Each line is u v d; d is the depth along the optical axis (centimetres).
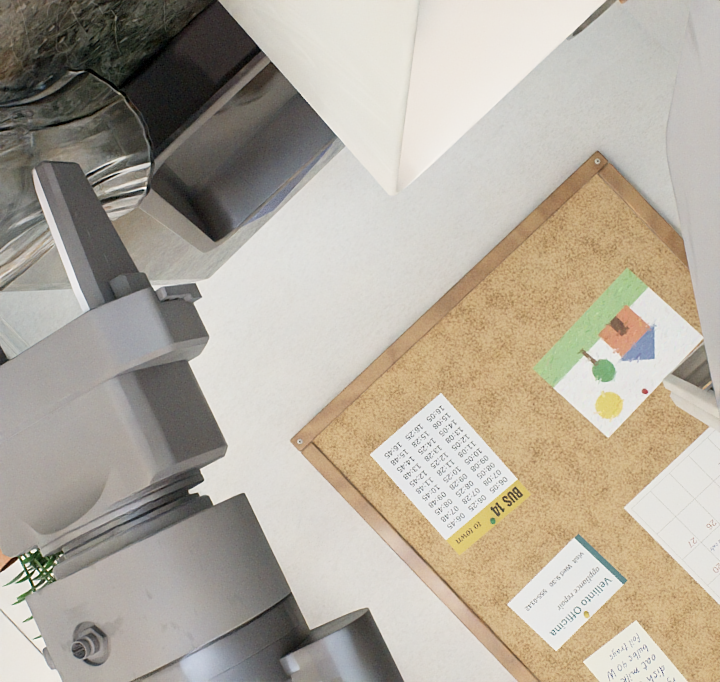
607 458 165.2
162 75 55.7
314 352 169.0
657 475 164.7
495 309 165.4
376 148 31.9
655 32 159.7
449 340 166.2
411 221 166.7
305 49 29.3
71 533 39.5
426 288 167.1
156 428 39.4
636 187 163.7
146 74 55.8
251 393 170.2
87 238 41.0
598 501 165.7
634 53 162.6
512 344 165.5
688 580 165.2
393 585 170.0
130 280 40.8
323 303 168.5
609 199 163.1
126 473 39.2
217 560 39.1
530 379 165.5
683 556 165.0
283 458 170.3
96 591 38.0
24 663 174.1
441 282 166.8
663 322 163.3
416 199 166.5
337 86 29.4
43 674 173.9
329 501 170.1
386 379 167.3
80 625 38.6
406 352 166.8
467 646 169.5
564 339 164.7
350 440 168.3
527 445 166.1
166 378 41.1
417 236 166.8
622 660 166.6
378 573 170.0
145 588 37.9
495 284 165.2
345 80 27.5
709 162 6.3
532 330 165.1
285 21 28.6
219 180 84.2
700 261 6.6
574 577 166.5
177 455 39.6
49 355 39.7
